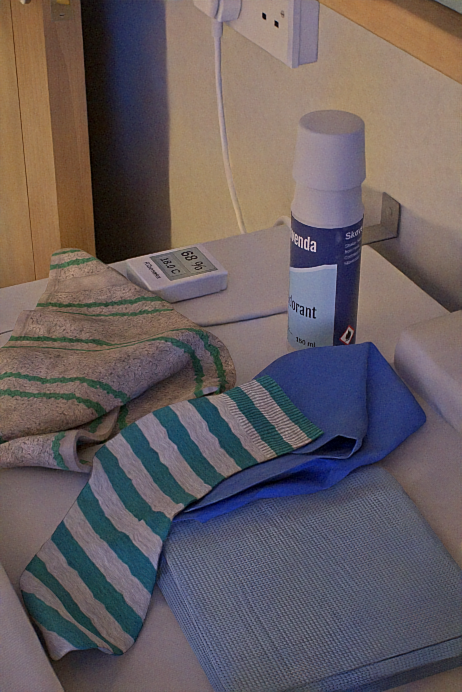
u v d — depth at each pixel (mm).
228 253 985
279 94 1139
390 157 991
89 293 910
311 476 696
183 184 1404
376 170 1015
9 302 922
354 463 691
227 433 735
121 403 784
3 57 1452
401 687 588
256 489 669
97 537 671
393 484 692
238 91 1216
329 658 584
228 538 674
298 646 609
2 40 1438
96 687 587
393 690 586
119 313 884
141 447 733
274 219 1211
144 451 731
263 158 1201
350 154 776
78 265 935
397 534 657
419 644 592
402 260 1012
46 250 1464
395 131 975
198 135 1332
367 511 673
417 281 998
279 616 626
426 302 924
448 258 949
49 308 899
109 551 654
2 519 688
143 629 619
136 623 619
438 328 804
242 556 663
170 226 1472
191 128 1344
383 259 978
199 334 823
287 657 584
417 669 593
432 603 615
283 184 1175
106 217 1684
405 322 900
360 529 660
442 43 520
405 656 587
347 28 1003
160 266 932
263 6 1064
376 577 629
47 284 933
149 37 1392
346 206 795
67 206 1375
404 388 761
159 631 618
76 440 710
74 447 705
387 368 781
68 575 646
